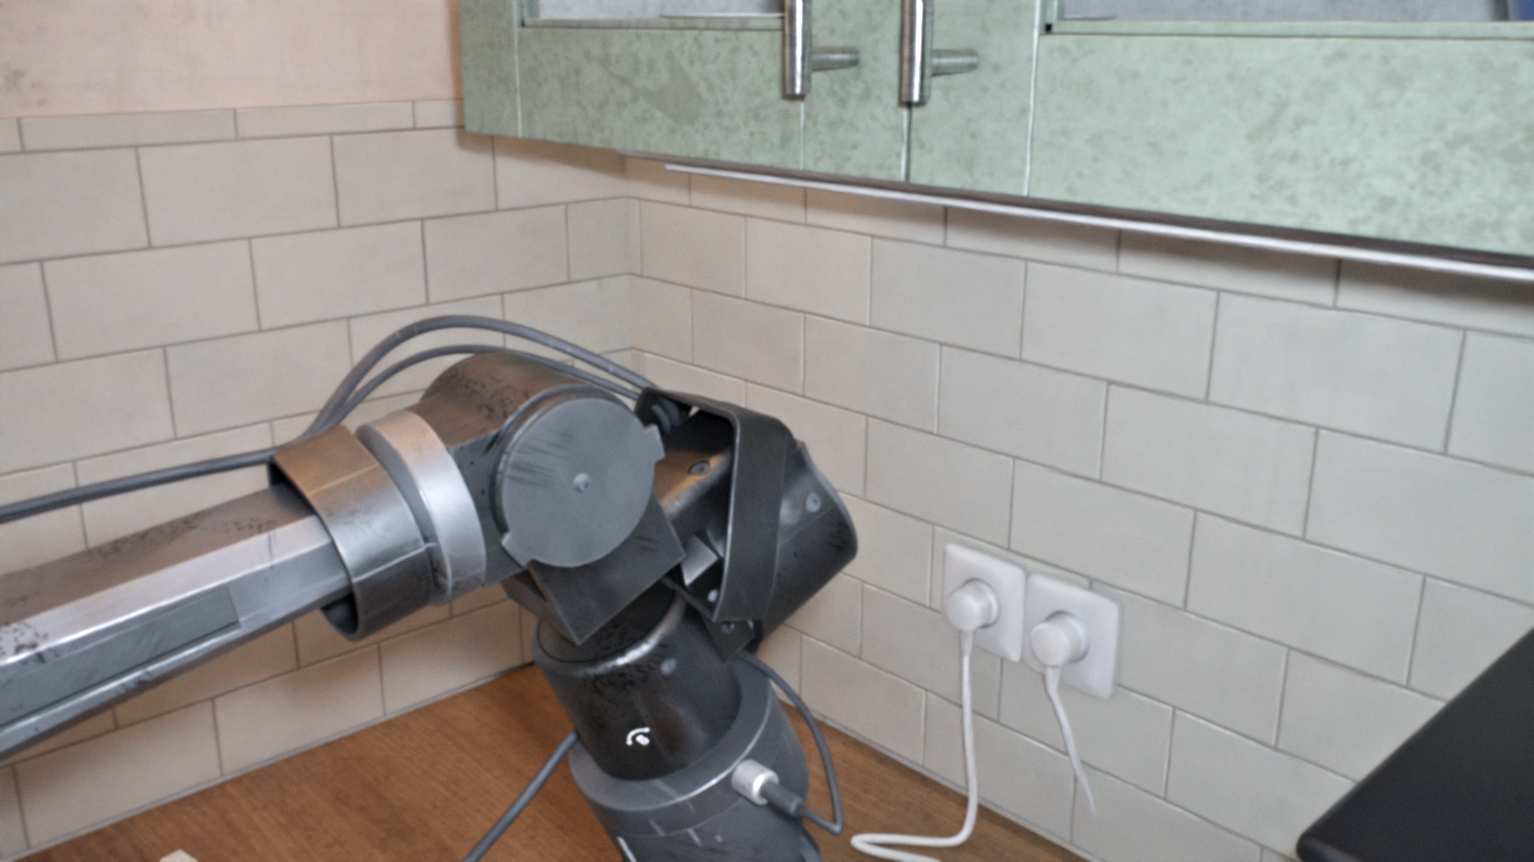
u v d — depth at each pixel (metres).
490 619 1.274
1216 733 0.912
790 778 0.453
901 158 0.547
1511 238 0.385
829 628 1.186
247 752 1.129
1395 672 0.810
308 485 0.346
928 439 1.053
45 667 0.305
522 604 0.417
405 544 0.349
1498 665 0.643
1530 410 0.724
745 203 1.153
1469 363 0.742
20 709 0.303
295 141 1.042
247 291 1.042
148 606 0.316
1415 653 0.798
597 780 0.445
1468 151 0.389
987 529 1.026
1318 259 0.793
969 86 0.515
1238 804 0.911
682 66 0.636
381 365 1.136
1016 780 1.057
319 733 1.173
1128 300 0.894
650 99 0.659
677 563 0.442
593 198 1.250
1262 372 0.834
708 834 0.434
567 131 0.715
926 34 0.484
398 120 1.097
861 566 1.139
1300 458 0.827
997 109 0.508
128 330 0.987
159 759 1.076
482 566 0.366
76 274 0.953
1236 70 0.436
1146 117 0.463
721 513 0.425
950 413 1.030
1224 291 0.843
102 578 0.321
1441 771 0.557
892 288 1.048
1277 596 0.858
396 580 0.350
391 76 1.091
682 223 1.222
